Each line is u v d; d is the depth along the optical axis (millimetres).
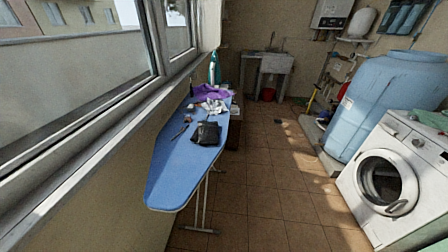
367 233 1161
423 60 1088
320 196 1457
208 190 1490
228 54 3048
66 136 449
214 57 1163
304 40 2761
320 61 2920
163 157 627
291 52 2894
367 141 1226
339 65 2570
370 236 1135
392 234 986
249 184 1552
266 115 2692
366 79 1280
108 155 477
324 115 2174
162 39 874
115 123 604
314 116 2449
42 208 332
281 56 2588
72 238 421
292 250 1110
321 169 1724
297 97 3354
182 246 1119
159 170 573
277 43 2838
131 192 663
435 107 1149
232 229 1215
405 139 955
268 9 2575
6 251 271
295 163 1791
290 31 2711
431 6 1383
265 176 1635
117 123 604
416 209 873
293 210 1345
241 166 1742
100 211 508
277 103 3093
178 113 923
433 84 1046
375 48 1917
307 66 2997
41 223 318
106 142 511
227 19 2607
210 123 773
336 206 1380
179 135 748
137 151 681
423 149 861
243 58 2675
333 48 2775
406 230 912
